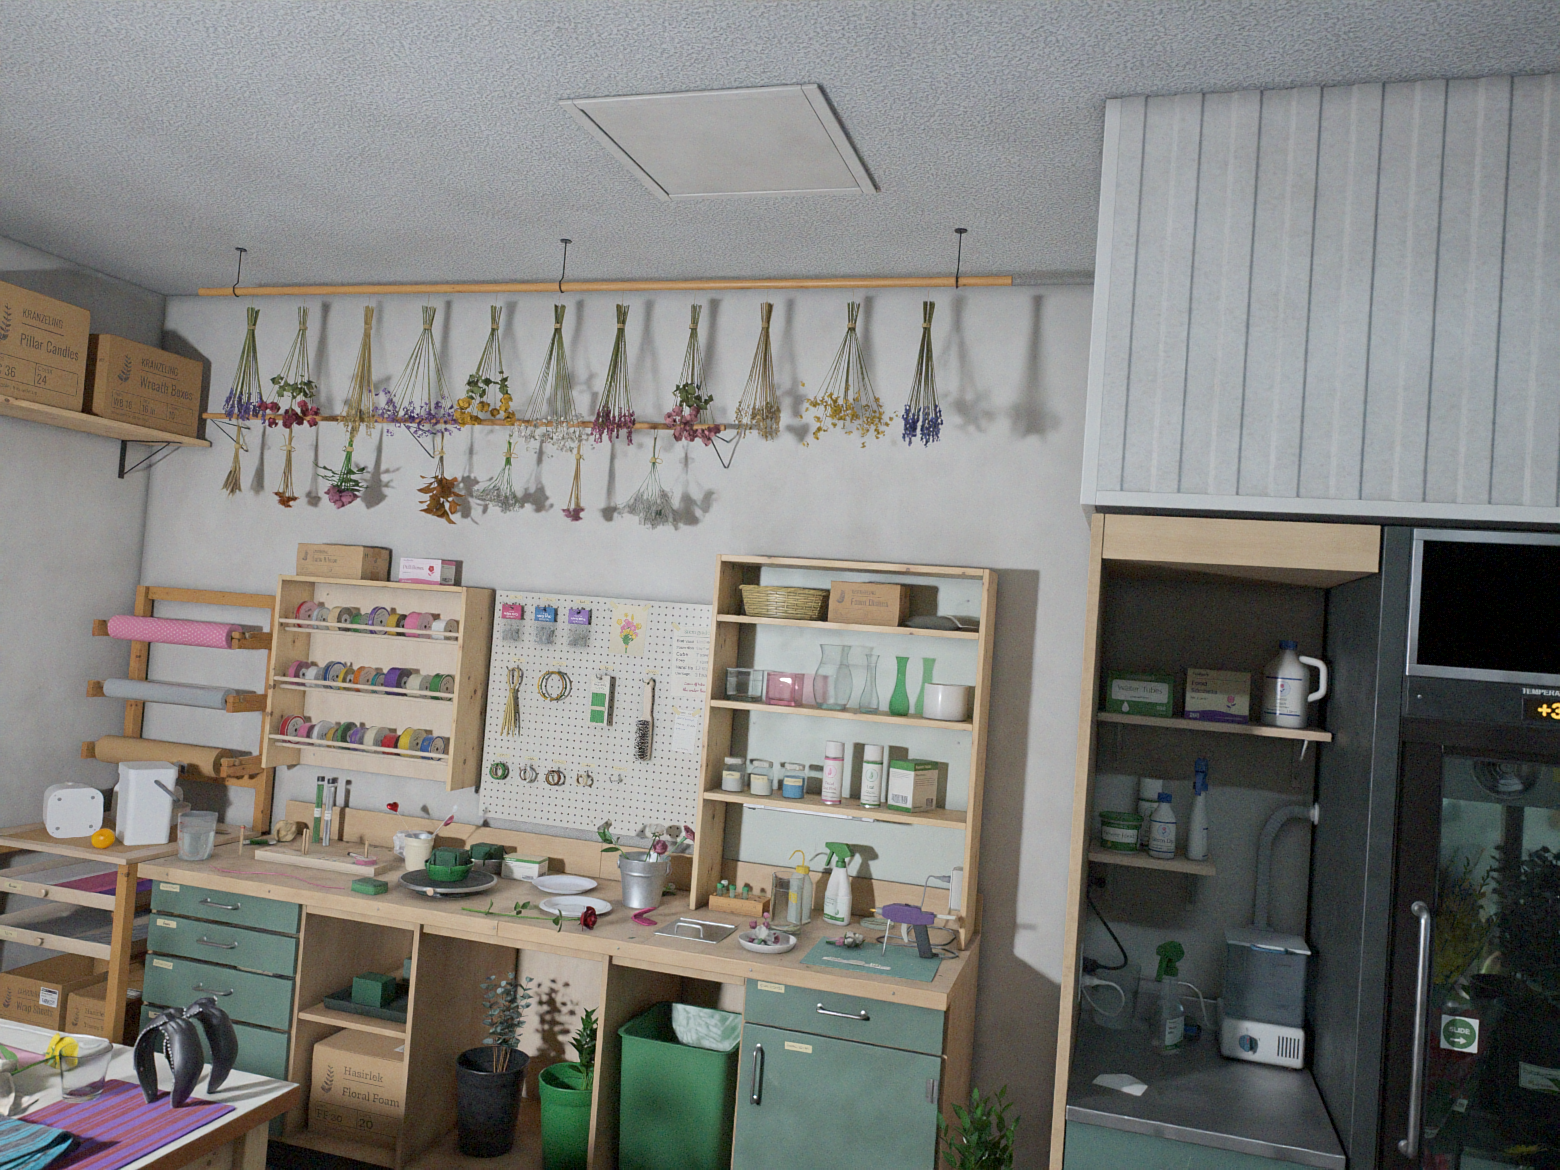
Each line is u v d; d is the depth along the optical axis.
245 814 4.513
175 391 4.462
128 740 4.403
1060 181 2.899
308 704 4.437
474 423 3.710
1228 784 2.924
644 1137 3.347
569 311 4.230
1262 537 2.319
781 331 3.995
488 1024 3.781
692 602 4.036
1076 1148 2.359
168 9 2.359
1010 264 3.566
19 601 4.212
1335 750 2.636
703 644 3.977
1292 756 2.886
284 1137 3.661
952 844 3.724
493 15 2.287
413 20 2.330
